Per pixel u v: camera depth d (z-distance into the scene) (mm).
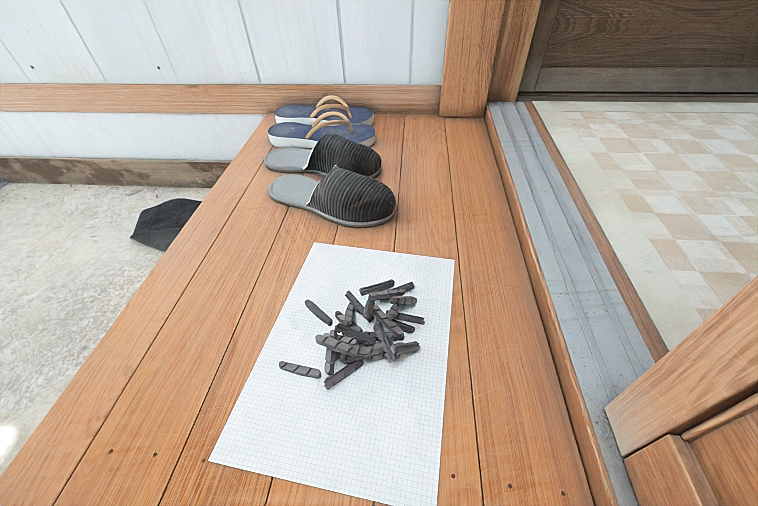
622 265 493
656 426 280
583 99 901
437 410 388
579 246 521
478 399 397
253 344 455
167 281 536
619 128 781
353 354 398
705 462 248
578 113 840
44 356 740
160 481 348
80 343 760
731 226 543
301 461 356
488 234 592
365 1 772
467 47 794
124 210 1096
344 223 611
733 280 467
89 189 1185
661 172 654
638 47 851
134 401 406
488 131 855
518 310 481
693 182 628
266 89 922
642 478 294
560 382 409
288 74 898
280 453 362
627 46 851
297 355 441
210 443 372
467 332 459
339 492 337
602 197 603
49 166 1160
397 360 432
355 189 599
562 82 913
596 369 386
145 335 468
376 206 590
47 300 848
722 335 225
